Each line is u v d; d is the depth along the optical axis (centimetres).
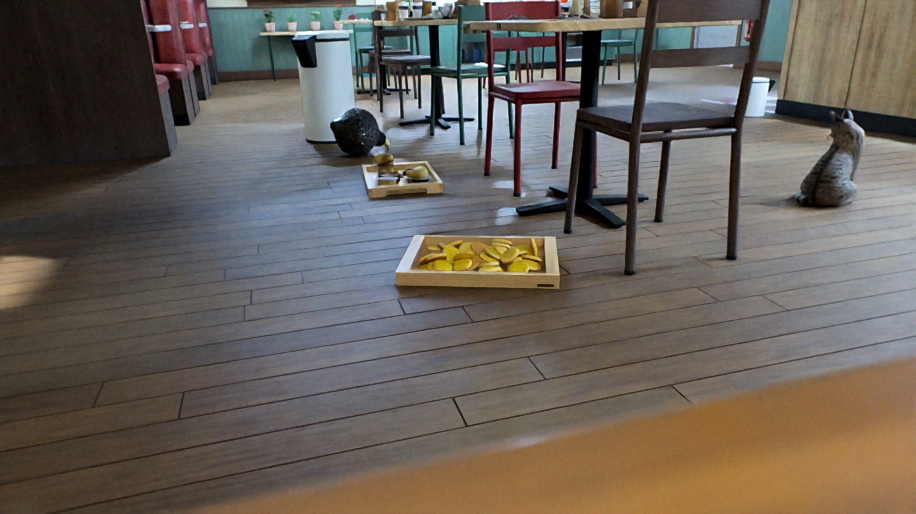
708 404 9.1
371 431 125.5
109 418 131.9
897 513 7.1
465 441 121.8
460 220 253.5
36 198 300.9
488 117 310.4
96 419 131.7
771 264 202.3
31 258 223.7
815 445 8.2
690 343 155.6
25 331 170.5
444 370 146.3
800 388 9.4
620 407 131.1
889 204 259.8
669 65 178.5
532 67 750.9
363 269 206.5
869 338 156.1
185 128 489.1
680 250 216.0
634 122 184.3
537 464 7.9
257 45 862.0
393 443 121.8
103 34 357.6
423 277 191.6
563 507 7.2
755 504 7.2
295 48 391.1
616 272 199.0
